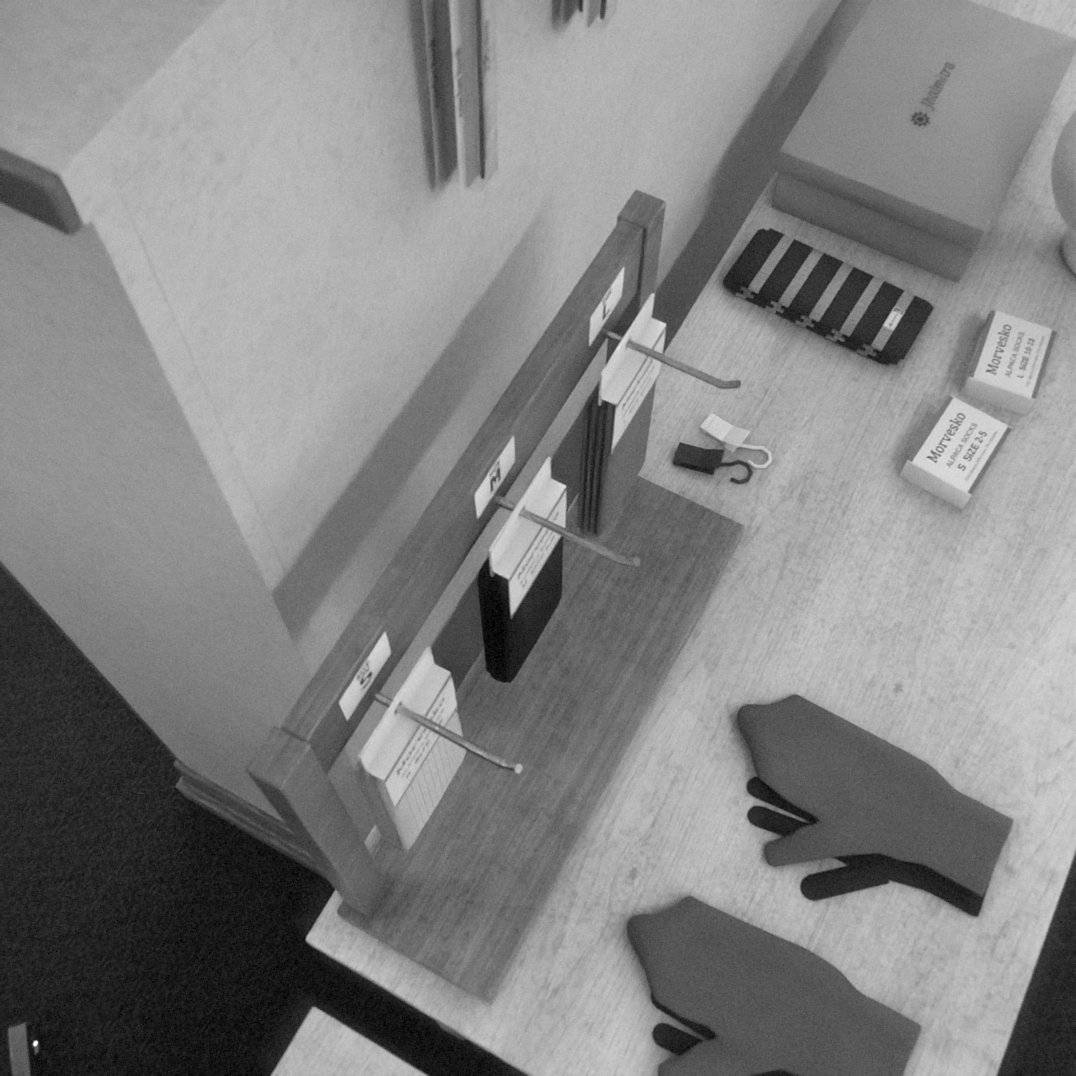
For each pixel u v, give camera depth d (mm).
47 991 1883
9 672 2114
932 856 1070
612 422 904
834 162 1322
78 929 1924
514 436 798
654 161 1206
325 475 826
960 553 1214
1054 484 1249
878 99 1363
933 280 1365
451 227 833
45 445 811
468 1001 1028
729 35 1250
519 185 911
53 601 1279
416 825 905
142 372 614
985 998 1029
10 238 559
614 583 1177
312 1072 1004
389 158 710
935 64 1387
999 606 1189
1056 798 1105
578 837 1071
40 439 805
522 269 999
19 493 960
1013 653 1167
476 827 1073
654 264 919
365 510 921
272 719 1203
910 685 1153
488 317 977
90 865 1968
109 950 1910
